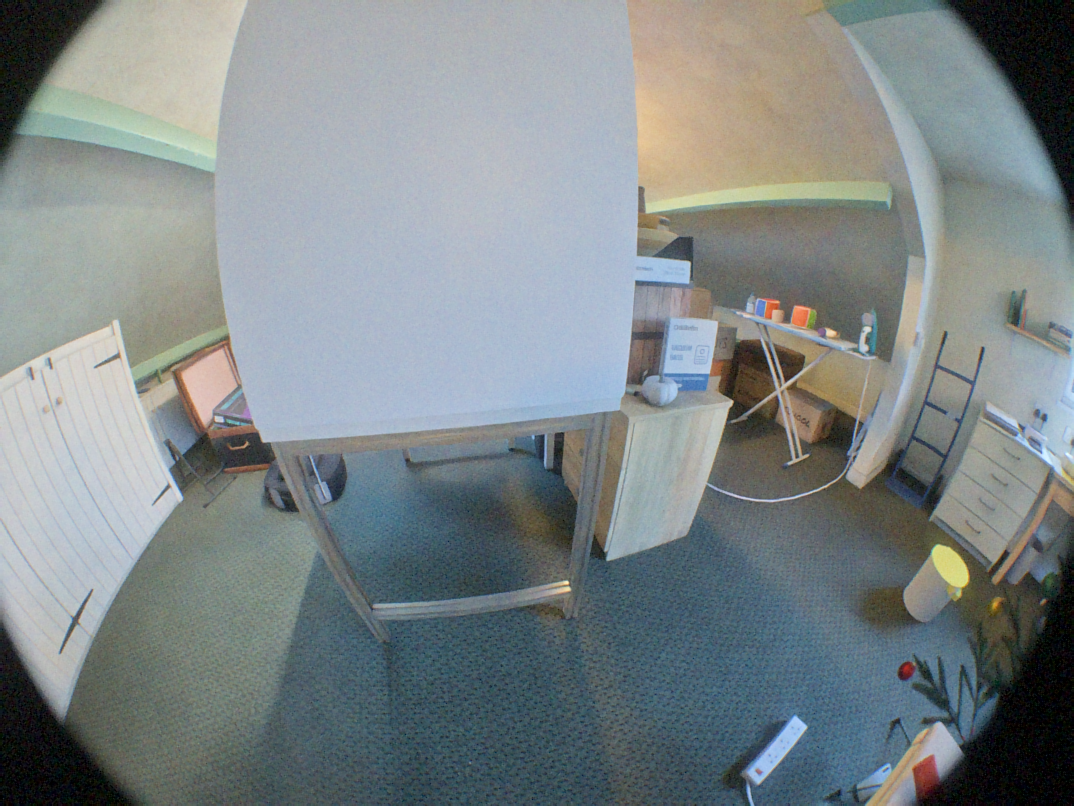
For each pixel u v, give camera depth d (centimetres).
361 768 40.6
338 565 64.4
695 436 103.1
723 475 165.1
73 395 50.4
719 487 155.8
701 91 108.5
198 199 83.8
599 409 61.1
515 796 39.3
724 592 96.5
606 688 70.0
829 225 128.1
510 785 42.5
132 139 25.4
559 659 80.9
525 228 45.4
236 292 37.9
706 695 61.2
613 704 64.7
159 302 111.3
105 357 72.3
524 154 40.9
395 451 194.1
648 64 109.9
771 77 72.7
